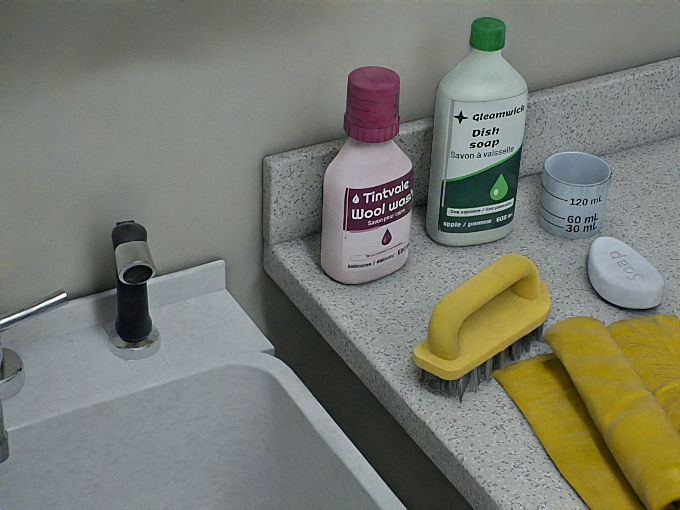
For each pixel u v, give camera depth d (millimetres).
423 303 1364
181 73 1307
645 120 1600
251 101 1359
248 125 1371
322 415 1291
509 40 1474
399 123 1322
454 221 1422
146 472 1358
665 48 1588
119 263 1283
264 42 1333
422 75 1442
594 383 1209
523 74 1507
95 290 1382
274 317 1510
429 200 1434
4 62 1218
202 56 1308
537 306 1302
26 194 1292
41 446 1287
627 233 1473
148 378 1324
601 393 1199
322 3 1342
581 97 1535
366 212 1337
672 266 1428
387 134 1311
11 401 1293
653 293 1340
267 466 1382
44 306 1287
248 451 1390
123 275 1300
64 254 1344
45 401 1294
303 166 1401
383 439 1688
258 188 1415
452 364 1230
